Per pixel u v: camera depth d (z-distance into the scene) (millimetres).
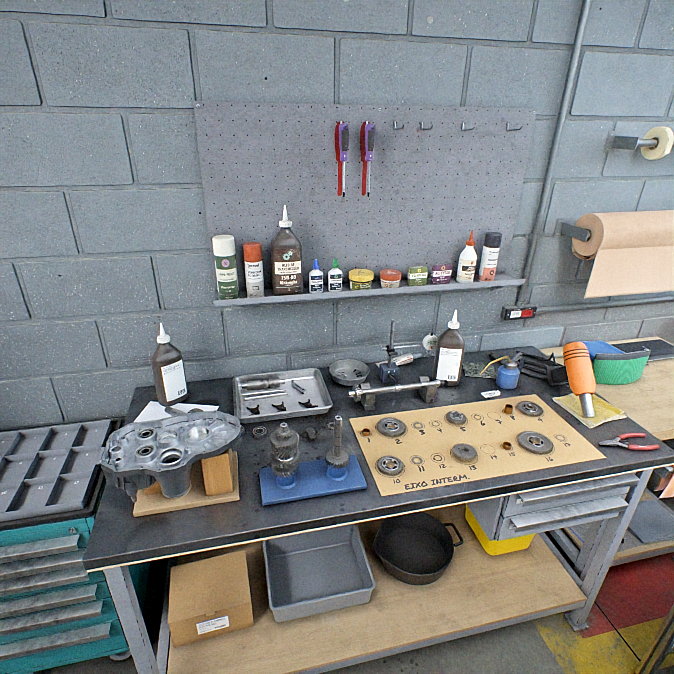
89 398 1557
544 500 1261
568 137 1531
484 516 1390
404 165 1425
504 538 1357
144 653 1203
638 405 1546
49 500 1238
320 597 1620
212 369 1616
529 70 1403
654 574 1930
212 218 1364
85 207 1290
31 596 1297
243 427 1354
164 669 1419
